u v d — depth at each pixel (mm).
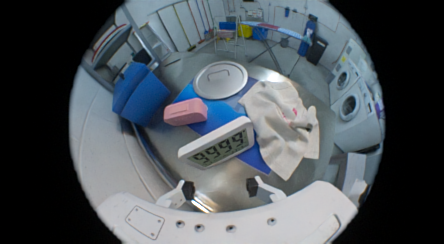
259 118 235
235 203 203
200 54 469
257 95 291
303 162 210
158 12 582
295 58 1598
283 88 282
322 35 737
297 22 955
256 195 78
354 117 397
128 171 144
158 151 288
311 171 193
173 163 266
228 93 311
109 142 136
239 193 213
